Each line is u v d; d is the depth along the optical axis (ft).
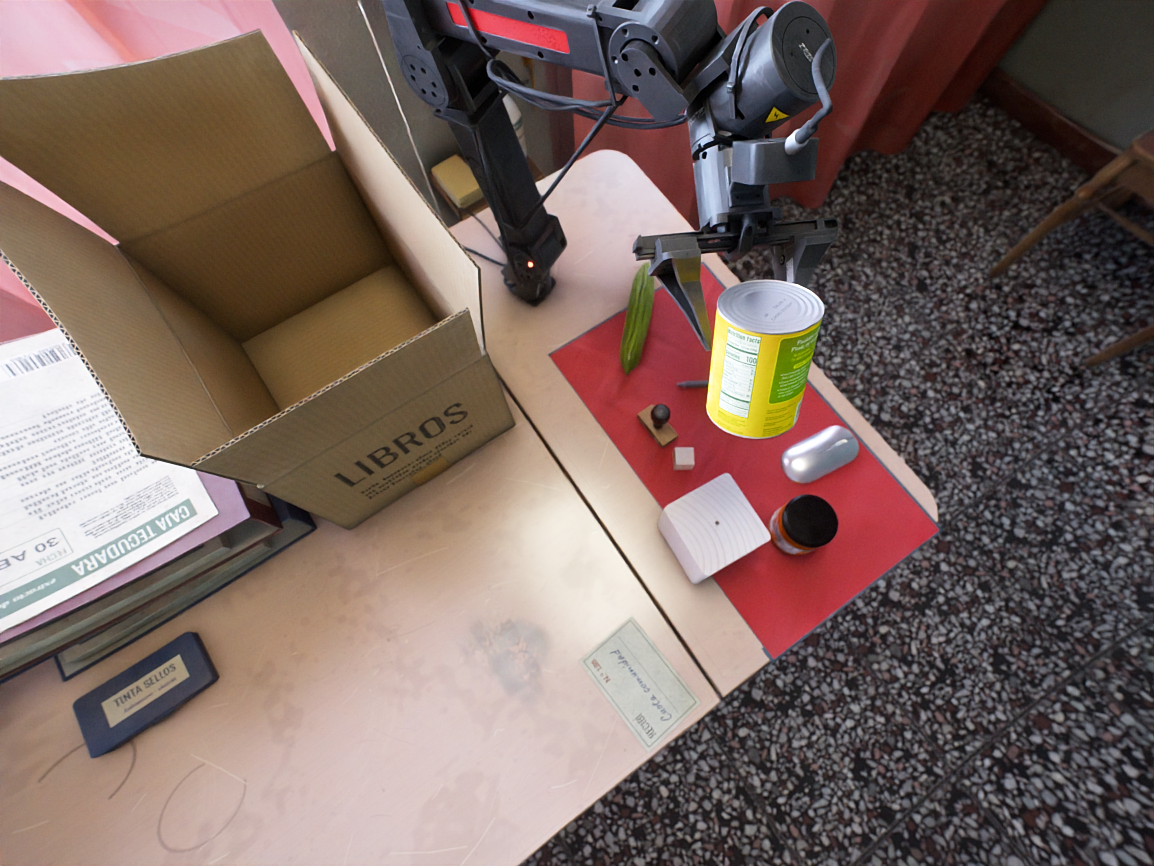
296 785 2.273
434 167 3.756
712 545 2.281
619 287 3.032
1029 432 5.425
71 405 2.242
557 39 1.561
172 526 2.095
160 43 2.099
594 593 2.514
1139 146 4.615
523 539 2.587
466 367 2.071
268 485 1.922
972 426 5.438
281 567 2.537
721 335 1.453
